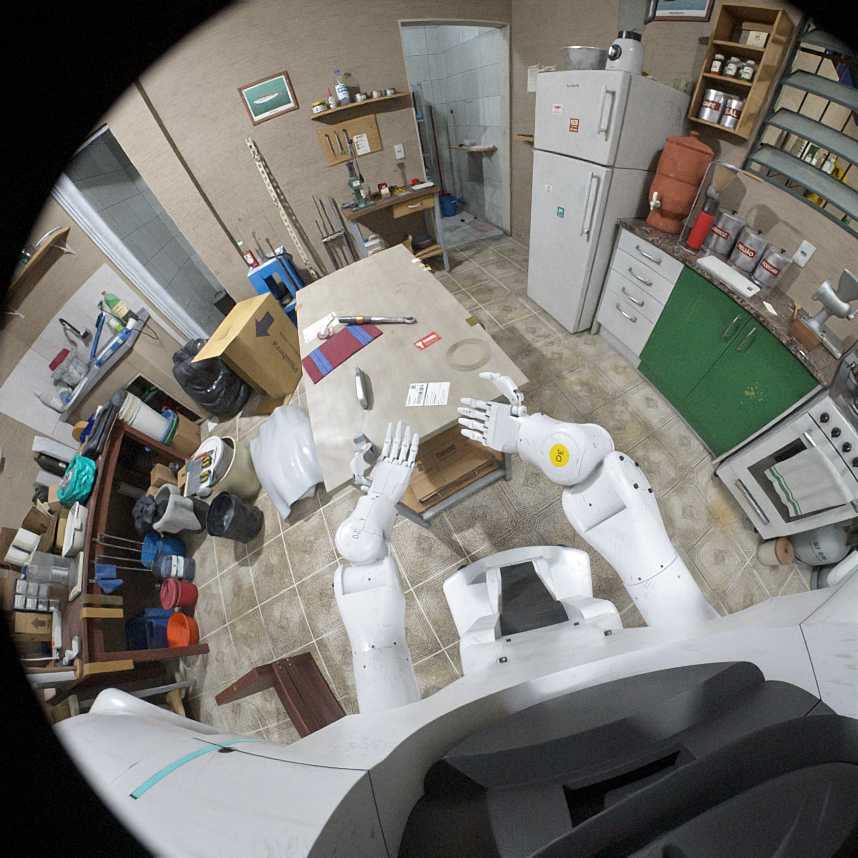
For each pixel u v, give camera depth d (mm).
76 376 670
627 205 1067
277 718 848
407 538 1301
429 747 60
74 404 652
